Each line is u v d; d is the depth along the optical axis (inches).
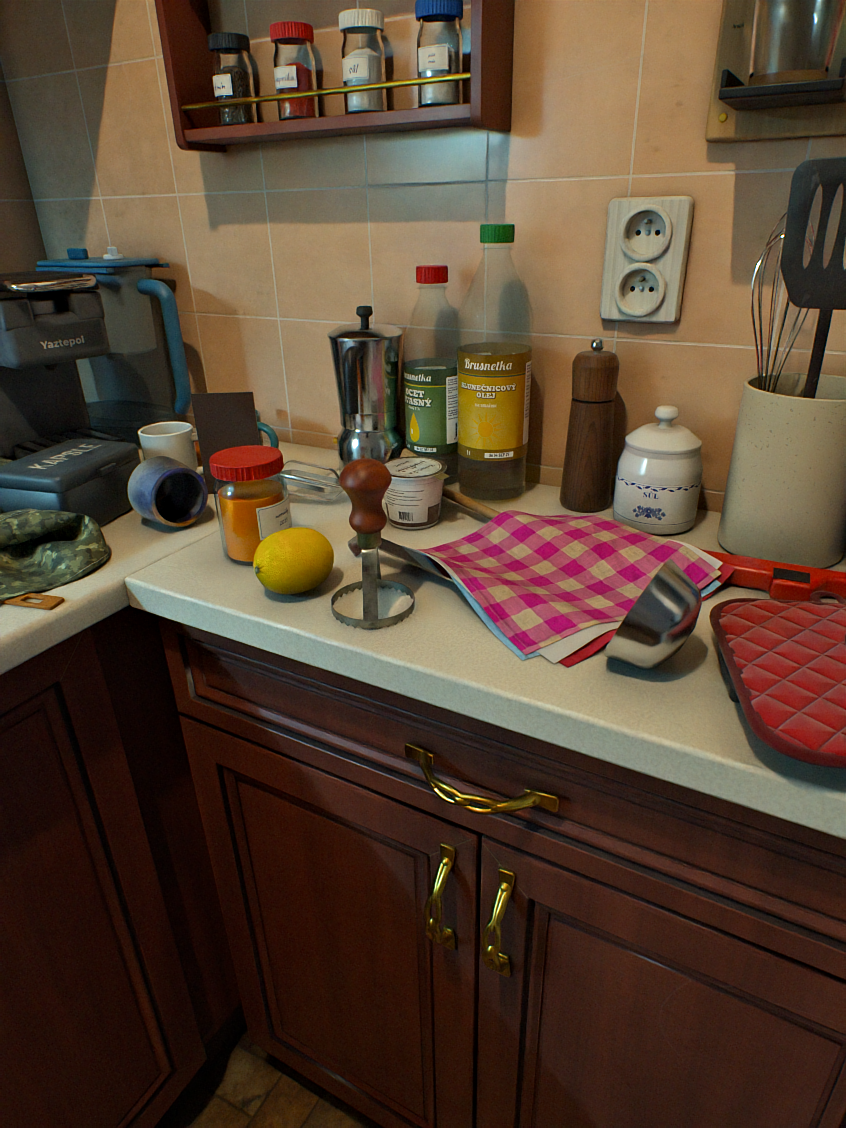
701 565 24.54
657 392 30.17
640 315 28.69
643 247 28.13
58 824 27.54
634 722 18.33
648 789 19.46
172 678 28.81
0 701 24.15
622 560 25.48
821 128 23.65
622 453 28.92
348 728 25.04
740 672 18.33
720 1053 22.54
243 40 31.47
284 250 36.27
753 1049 21.78
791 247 20.70
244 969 36.48
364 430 33.43
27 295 33.90
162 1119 39.32
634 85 26.20
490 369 29.40
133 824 30.67
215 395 31.88
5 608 24.35
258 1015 37.92
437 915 24.36
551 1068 27.31
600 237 28.83
